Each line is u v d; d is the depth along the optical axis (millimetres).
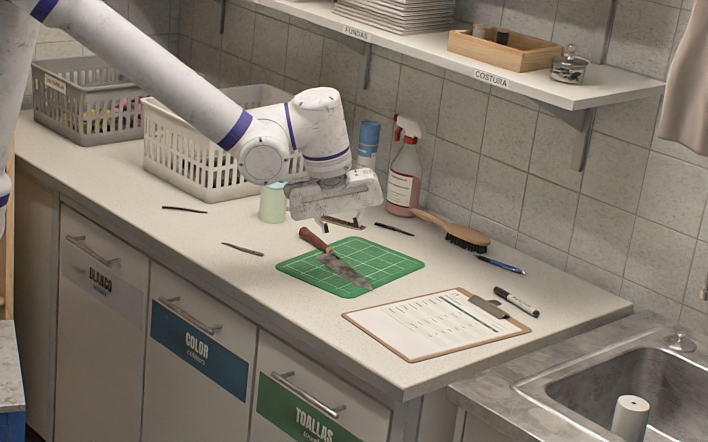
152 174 3090
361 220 2939
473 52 2538
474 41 2531
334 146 2419
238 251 2678
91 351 3077
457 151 2984
